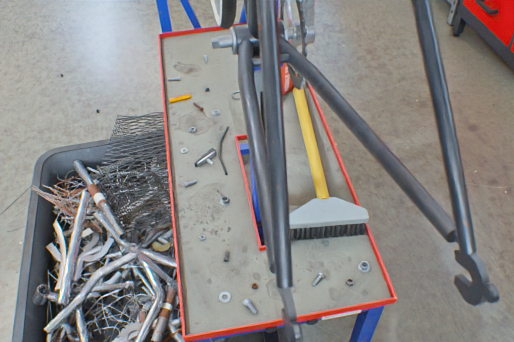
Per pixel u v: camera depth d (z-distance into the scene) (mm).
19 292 1137
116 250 1288
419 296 1431
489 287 292
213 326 800
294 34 667
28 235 1247
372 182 1731
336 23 2425
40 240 1274
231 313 814
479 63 2176
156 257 1183
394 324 1377
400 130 1901
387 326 1374
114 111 2033
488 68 2150
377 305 814
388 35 2342
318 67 2186
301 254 887
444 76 302
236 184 1002
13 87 2171
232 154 1059
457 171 306
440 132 307
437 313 1393
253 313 813
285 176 297
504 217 1609
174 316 1225
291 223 875
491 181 1715
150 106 2046
